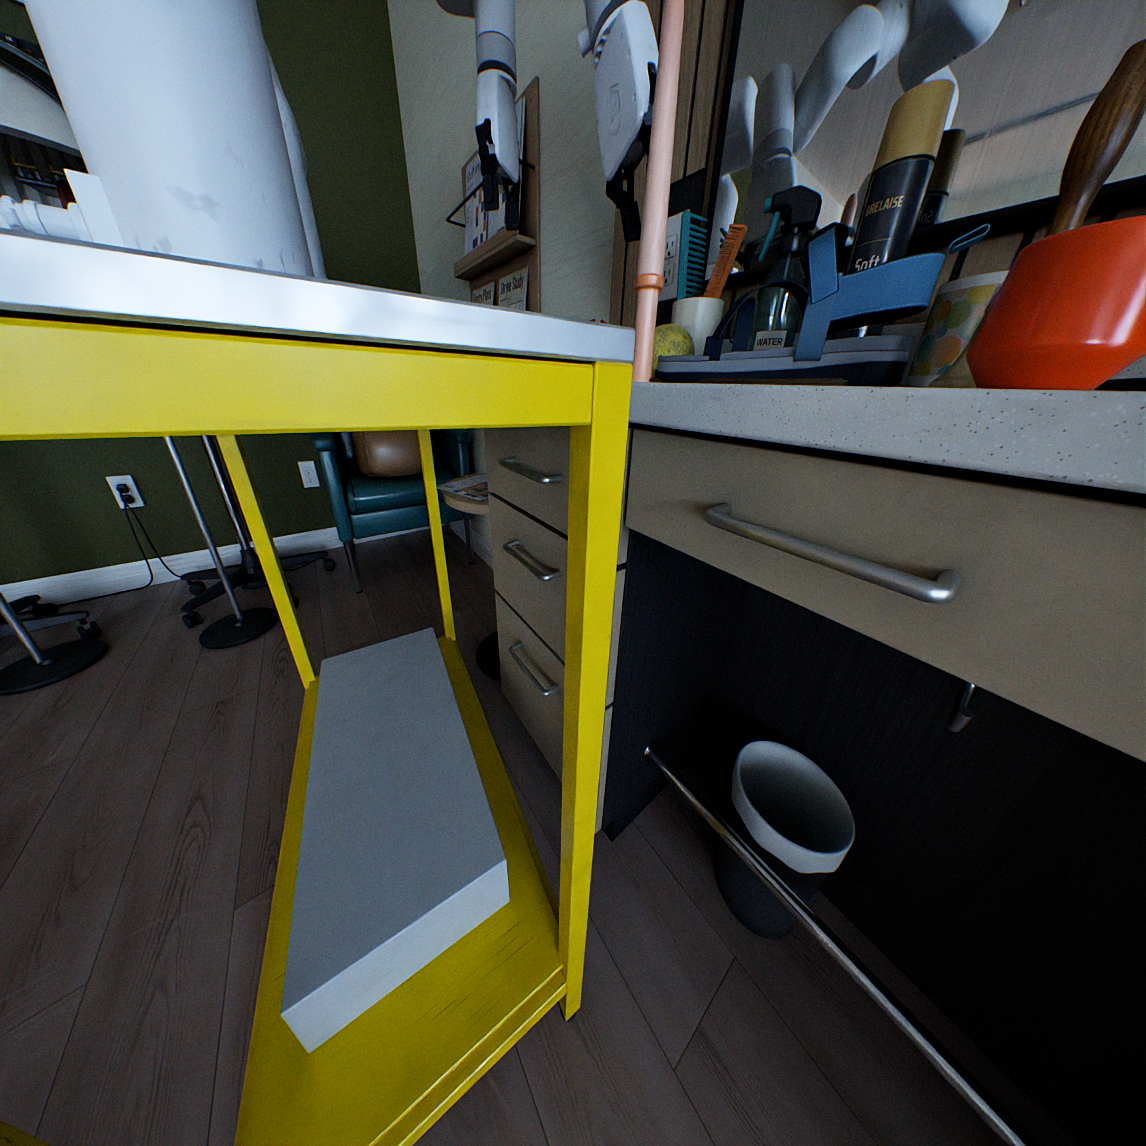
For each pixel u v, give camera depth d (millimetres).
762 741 691
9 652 1240
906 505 226
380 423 150
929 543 221
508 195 726
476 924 529
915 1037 415
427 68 1393
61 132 759
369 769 625
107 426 111
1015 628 199
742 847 578
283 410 132
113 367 108
